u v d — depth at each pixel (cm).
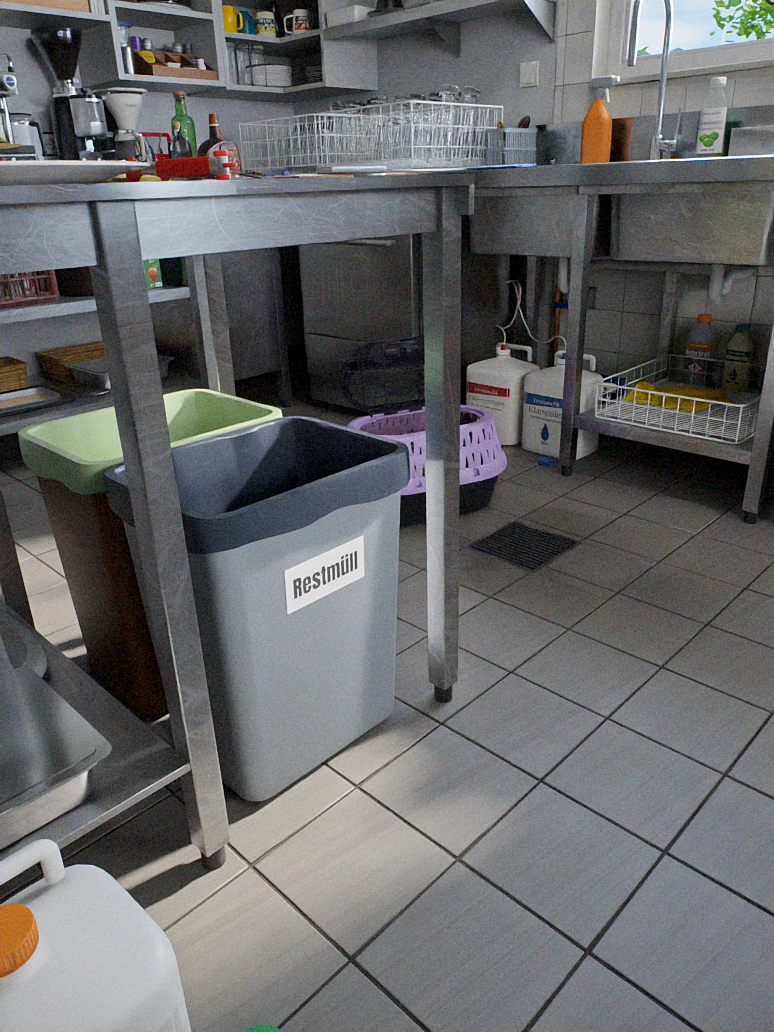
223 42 302.4
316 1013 87.2
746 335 245.1
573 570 183.3
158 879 104.9
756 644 152.2
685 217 201.9
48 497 131.6
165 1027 66.1
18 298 243.9
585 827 110.9
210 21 298.5
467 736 129.8
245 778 113.5
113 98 281.2
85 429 138.8
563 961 92.0
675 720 131.9
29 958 61.9
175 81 292.6
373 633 122.7
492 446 211.5
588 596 171.7
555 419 251.5
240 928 97.5
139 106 287.4
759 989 88.1
